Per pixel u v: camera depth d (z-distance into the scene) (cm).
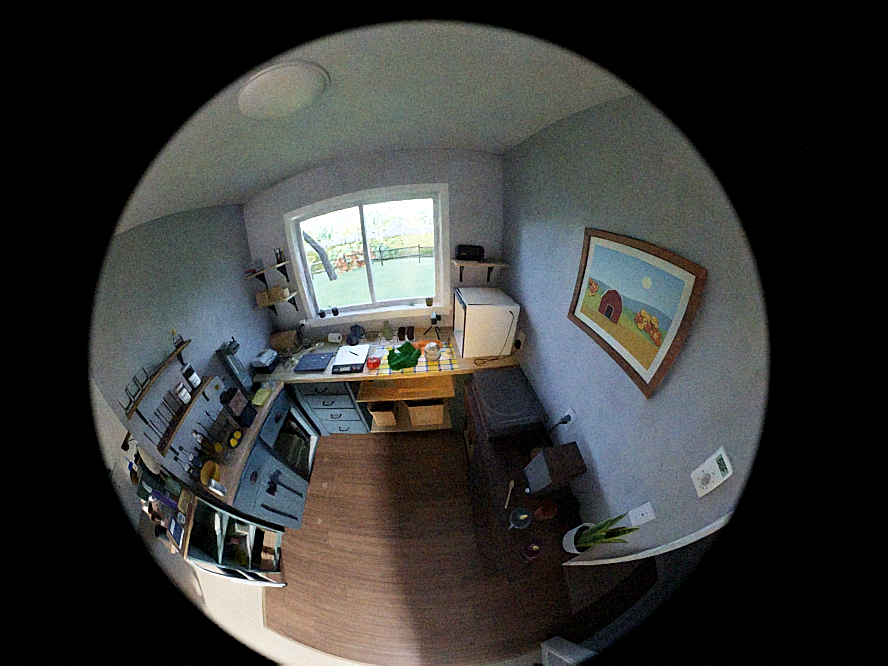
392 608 53.9
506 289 140.6
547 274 85.4
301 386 133.0
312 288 148.4
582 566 56.3
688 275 13.9
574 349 73.1
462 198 110.0
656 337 29.7
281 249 117.0
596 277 51.8
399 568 84.1
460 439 178.8
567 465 54.8
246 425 82.5
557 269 76.2
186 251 41.8
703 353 13.0
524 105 23.5
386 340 162.3
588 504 50.6
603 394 55.1
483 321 121.5
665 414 25.6
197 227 43.3
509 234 116.5
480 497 92.8
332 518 113.1
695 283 12.0
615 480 40.5
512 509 63.5
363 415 162.3
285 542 83.3
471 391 123.4
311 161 68.5
